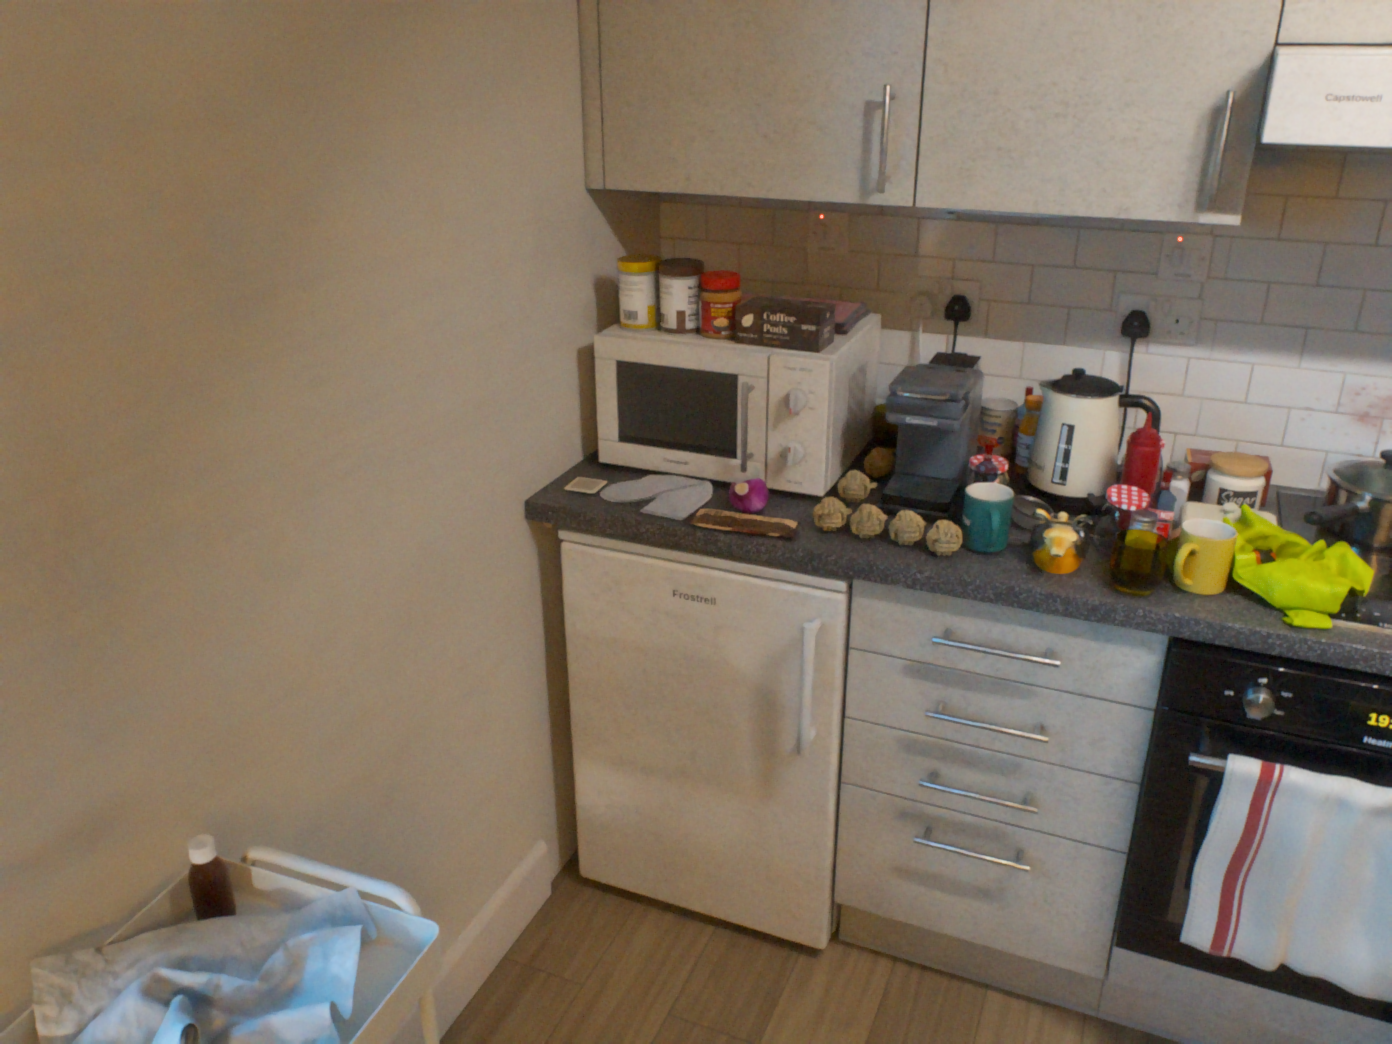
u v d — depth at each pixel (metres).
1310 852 1.651
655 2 1.940
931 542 1.859
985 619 1.838
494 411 1.957
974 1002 2.160
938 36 1.784
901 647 1.919
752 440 2.079
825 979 2.213
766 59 1.903
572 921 2.358
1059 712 1.848
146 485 1.300
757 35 1.894
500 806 2.200
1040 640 1.813
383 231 1.613
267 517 1.489
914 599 1.875
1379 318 1.974
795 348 2.019
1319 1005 1.862
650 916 2.369
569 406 2.203
